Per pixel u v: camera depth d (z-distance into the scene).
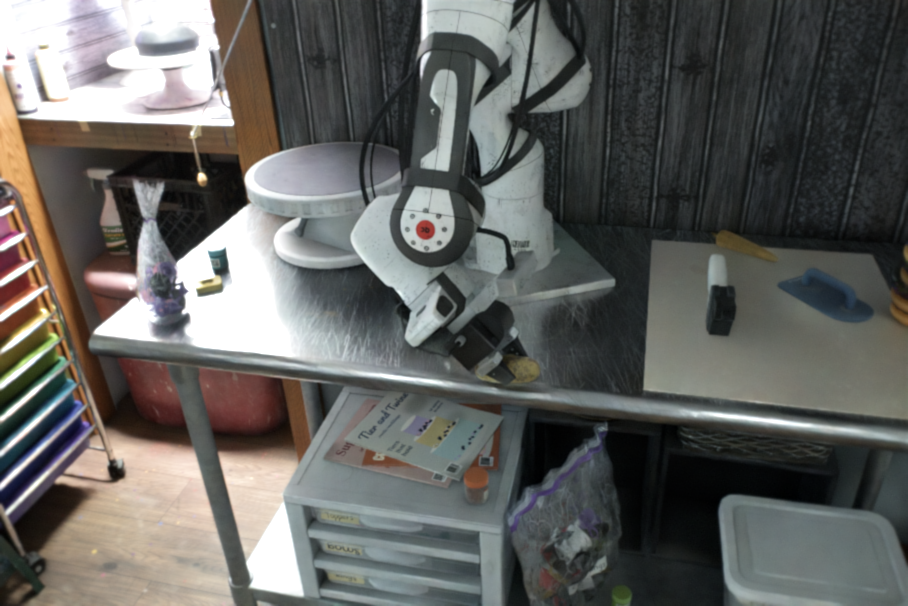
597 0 1.369
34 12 2.087
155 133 1.946
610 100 1.452
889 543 1.347
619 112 1.459
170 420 2.429
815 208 1.461
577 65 1.174
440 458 1.497
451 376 1.122
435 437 1.553
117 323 1.295
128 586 1.909
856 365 1.097
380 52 1.517
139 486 2.222
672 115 1.436
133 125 1.950
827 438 1.000
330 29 1.519
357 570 1.510
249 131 1.665
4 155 1.985
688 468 1.726
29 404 1.922
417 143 0.865
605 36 1.396
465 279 0.999
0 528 1.896
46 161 2.180
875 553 1.334
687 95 1.412
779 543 1.360
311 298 1.342
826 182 1.431
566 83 1.185
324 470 1.503
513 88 1.196
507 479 1.455
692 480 1.740
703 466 1.712
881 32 1.283
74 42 2.242
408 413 1.624
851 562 1.317
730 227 1.519
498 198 1.301
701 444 1.450
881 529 1.379
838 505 1.803
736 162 1.452
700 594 1.559
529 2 1.063
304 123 1.636
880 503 1.771
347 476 1.485
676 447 1.486
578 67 1.176
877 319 1.200
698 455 1.474
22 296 1.862
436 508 1.398
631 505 1.764
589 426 1.500
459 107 0.852
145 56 1.976
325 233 1.458
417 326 0.954
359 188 1.353
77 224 2.322
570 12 1.391
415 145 0.867
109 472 2.231
